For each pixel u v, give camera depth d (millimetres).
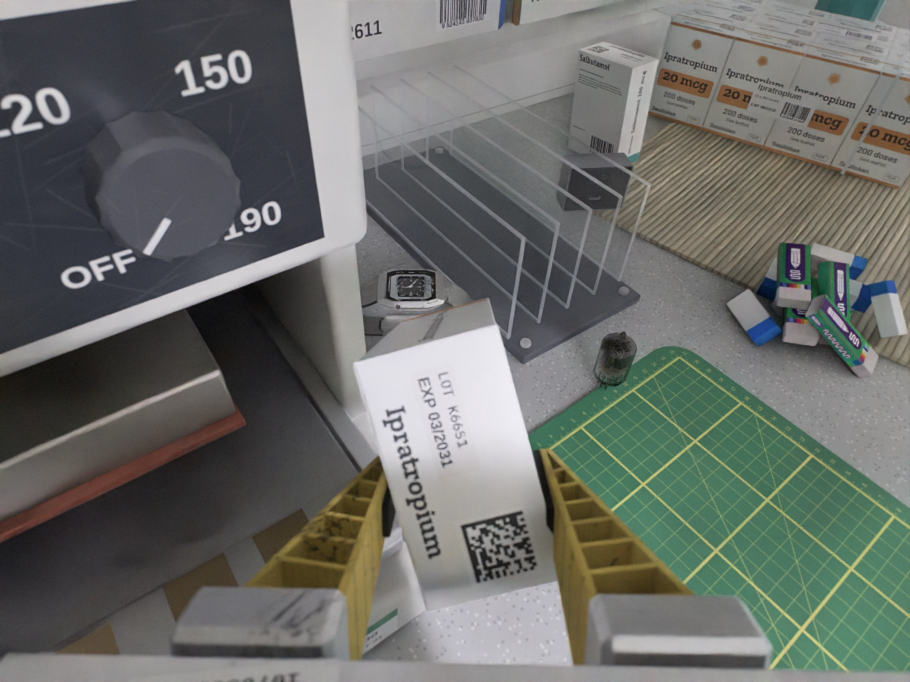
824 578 312
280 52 158
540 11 648
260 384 311
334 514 132
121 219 143
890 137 561
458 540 145
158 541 251
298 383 324
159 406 207
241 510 262
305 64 165
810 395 403
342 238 211
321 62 167
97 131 144
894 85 536
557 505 139
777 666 281
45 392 204
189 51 145
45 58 129
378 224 518
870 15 801
